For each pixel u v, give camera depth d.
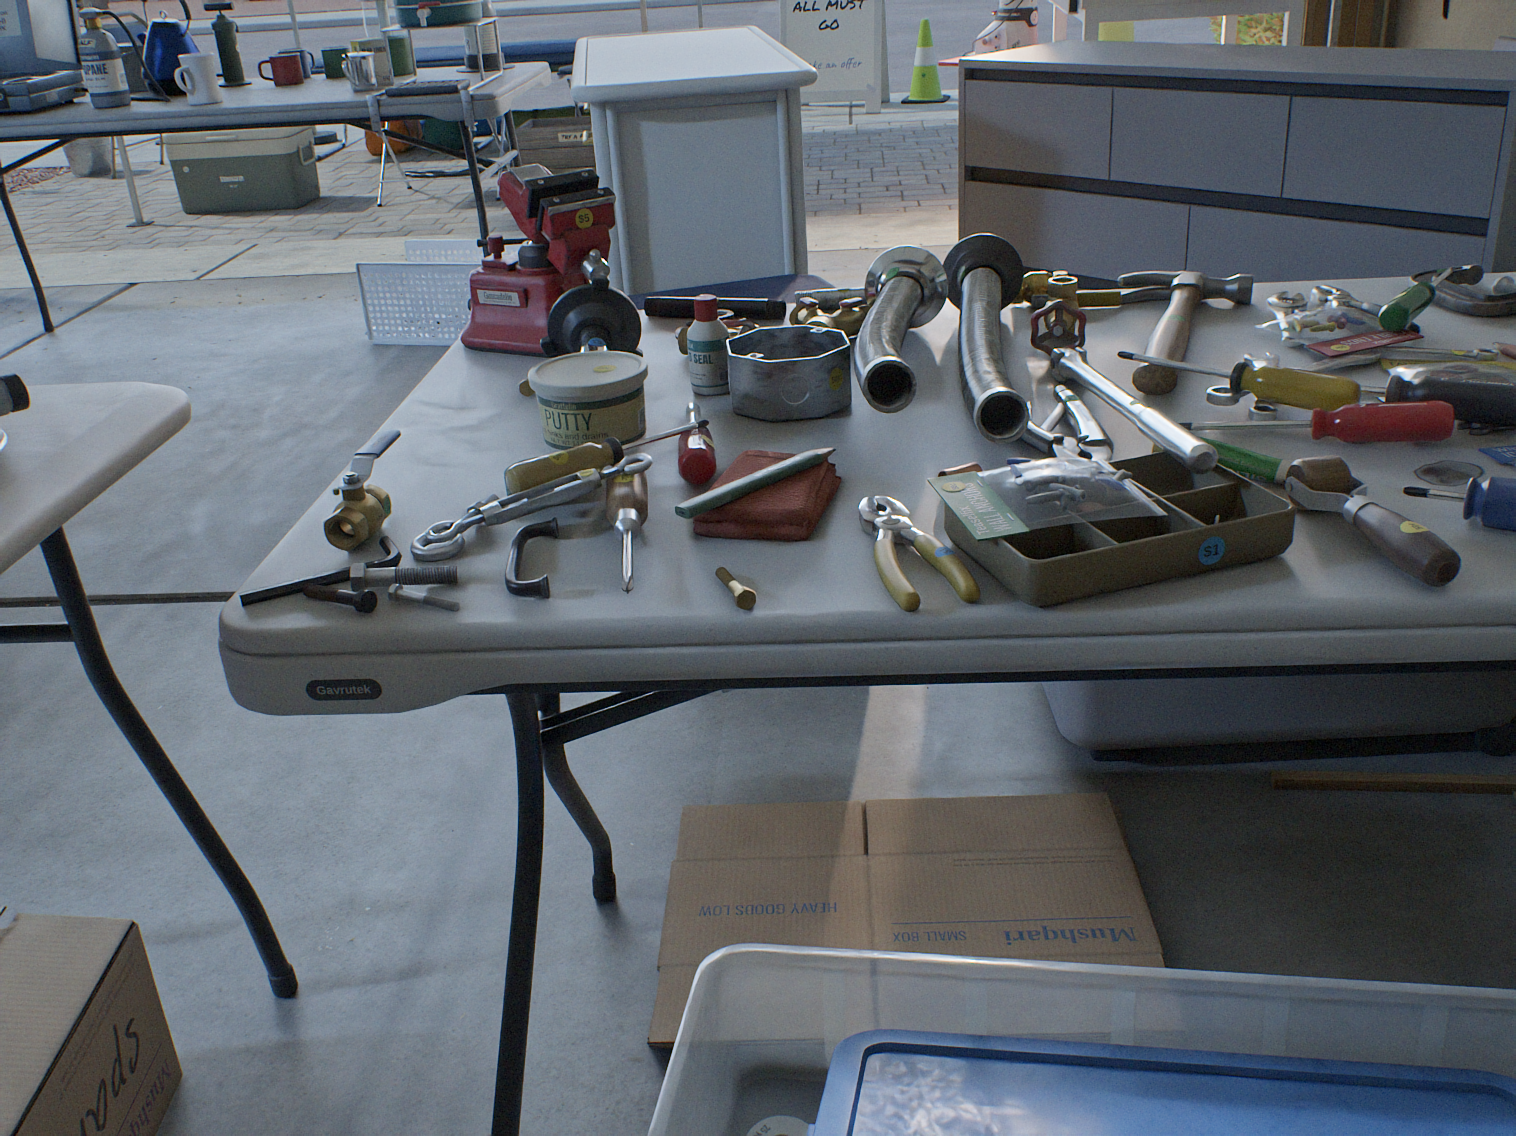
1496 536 0.914
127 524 3.082
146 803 2.081
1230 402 1.145
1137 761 2.028
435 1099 1.525
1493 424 1.074
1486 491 0.912
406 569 0.934
